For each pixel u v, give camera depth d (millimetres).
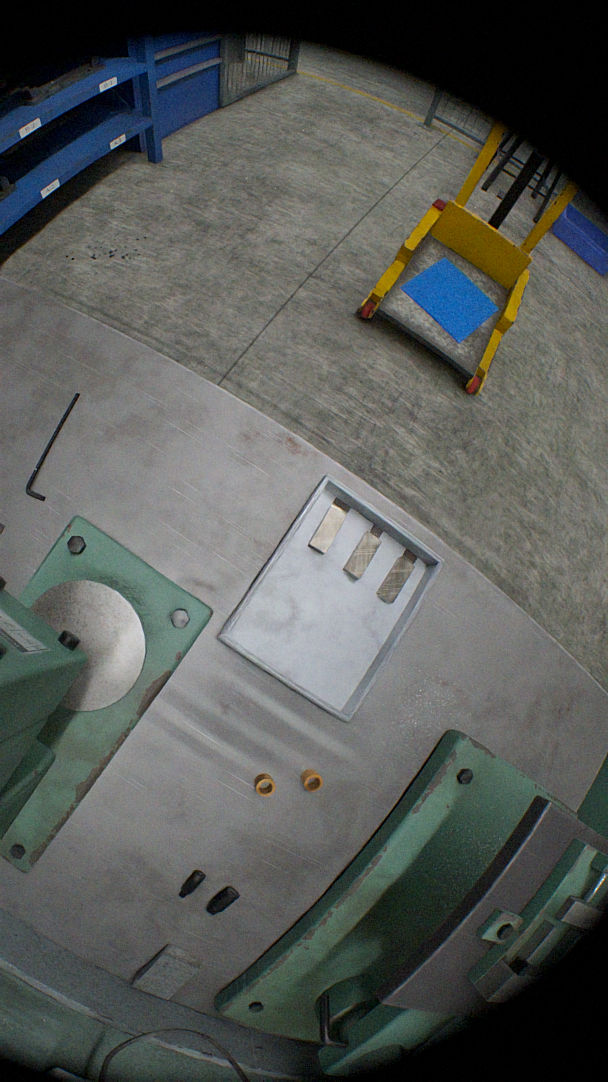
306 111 1677
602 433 1431
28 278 1500
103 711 446
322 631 487
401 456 1406
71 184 1577
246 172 1578
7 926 417
